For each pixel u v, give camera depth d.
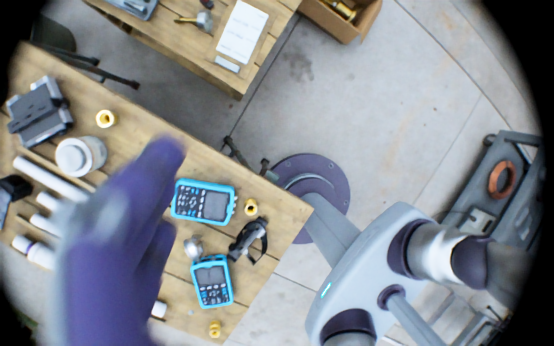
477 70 1.370
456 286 1.818
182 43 0.745
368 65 1.284
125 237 0.060
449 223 1.412
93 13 1.047
